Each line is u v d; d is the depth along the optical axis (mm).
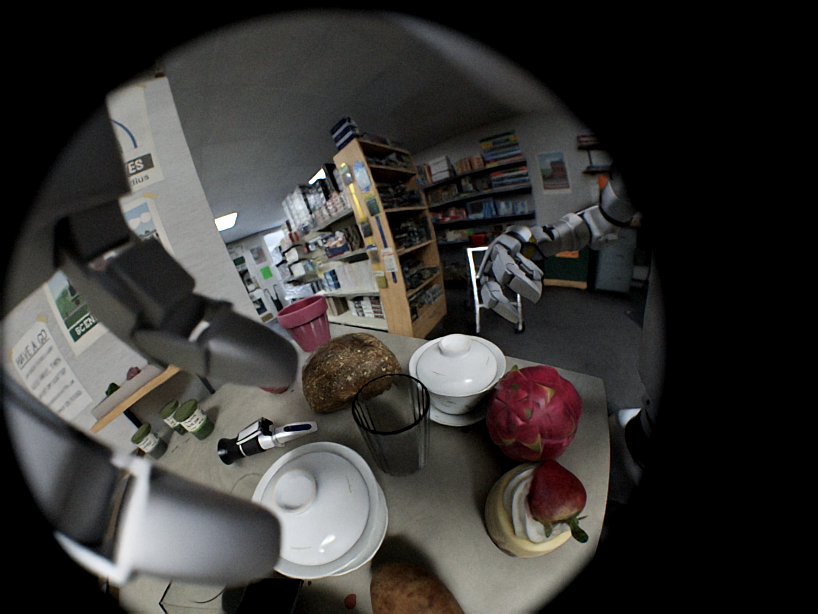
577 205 867
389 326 1739
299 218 2548
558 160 739
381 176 1224
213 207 1987
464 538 88
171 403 359
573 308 1024
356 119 1170
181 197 349
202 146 864
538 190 1199
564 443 66
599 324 712
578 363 669
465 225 2352
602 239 99
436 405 188
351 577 91
